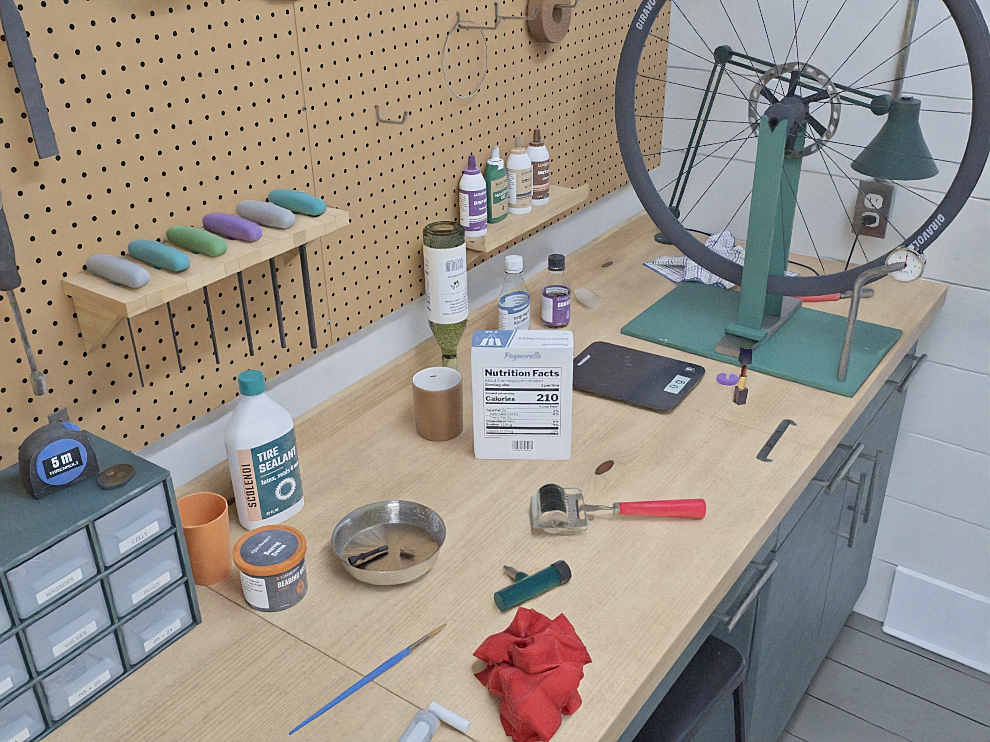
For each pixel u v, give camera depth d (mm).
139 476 1097
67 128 1075
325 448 1551
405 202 1572
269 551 1220
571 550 1321
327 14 1333
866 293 1983
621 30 1977
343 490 1451
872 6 1925
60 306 1125
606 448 1535
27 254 1076
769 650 1769
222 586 1272
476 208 1647
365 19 1393
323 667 1146
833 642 2432
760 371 1732
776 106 1625
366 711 1088
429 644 1174
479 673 1128
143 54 1125
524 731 1043
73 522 1026
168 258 1117
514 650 1087
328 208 1310
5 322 1077
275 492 1354
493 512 1397
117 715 1092
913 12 1864
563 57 1832
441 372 1580
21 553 984
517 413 1471
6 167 1032
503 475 1477
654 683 1155
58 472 1062
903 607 2412
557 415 1469
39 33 1023
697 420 1602
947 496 2247
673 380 1682
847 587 2250
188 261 1123
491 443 1500
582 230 2119
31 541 1001
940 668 2355
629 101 1804
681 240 1852
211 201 1258
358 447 1552
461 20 1564
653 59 2120
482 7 1598
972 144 1496
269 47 1268
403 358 1693
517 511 1398
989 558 2249
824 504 1816
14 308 1051
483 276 1855
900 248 1540
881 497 2297
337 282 1492
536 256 1992
